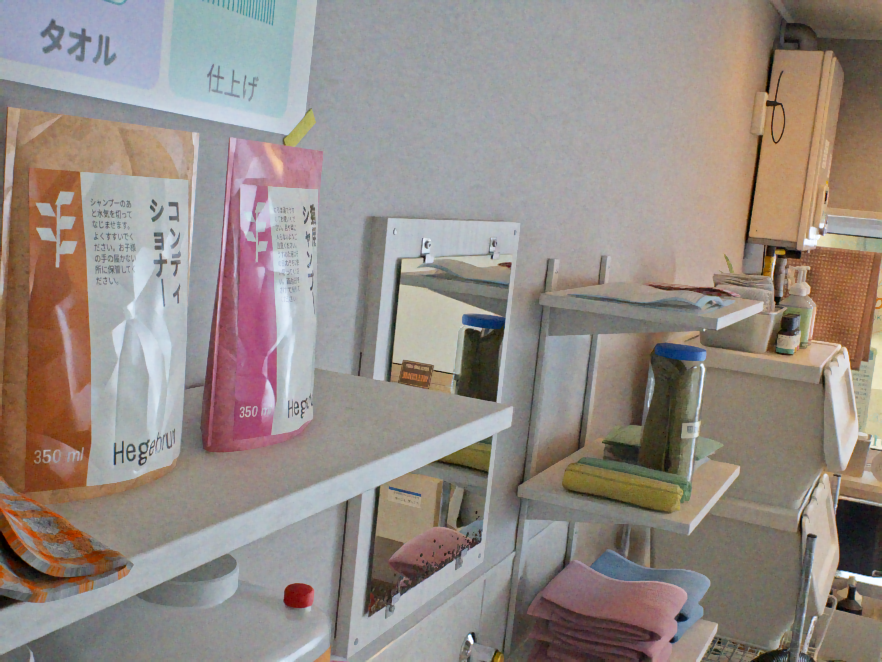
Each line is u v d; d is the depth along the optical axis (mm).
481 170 1349
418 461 756
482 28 1288
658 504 1546
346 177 1048
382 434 768
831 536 2482
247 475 632
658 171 2178
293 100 941
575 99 1639
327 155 1010
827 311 3656
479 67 1297
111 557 460
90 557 458
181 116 811
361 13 1028
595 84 1718
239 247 663
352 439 745
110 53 728
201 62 818
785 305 2319
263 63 891
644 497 1555
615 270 1992
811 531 2134
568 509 1660
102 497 565
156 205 589
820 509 2302
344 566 1159
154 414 585
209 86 830
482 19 1284
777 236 3227
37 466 537
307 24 942
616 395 2137
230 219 657
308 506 623
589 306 1550
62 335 536
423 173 1201
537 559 1815
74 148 540
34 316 527
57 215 531
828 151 3335
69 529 476
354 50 1026
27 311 525
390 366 1157
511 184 1450
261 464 659
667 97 2155
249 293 672
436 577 1367
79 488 554
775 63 3190
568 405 1846
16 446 532
